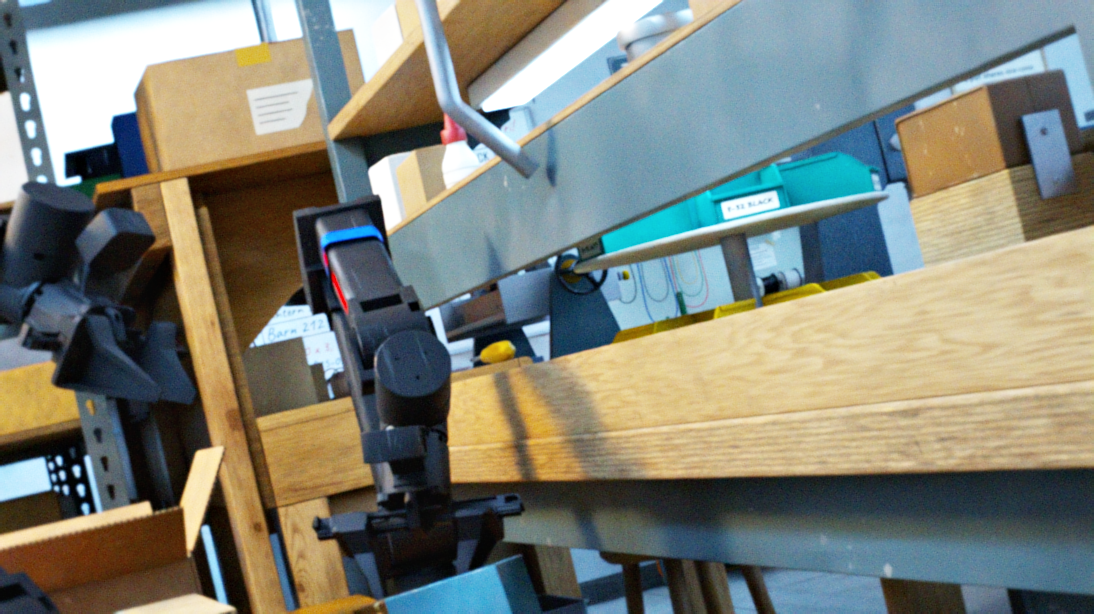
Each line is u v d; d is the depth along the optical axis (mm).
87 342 1422
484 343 4047
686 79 1288
